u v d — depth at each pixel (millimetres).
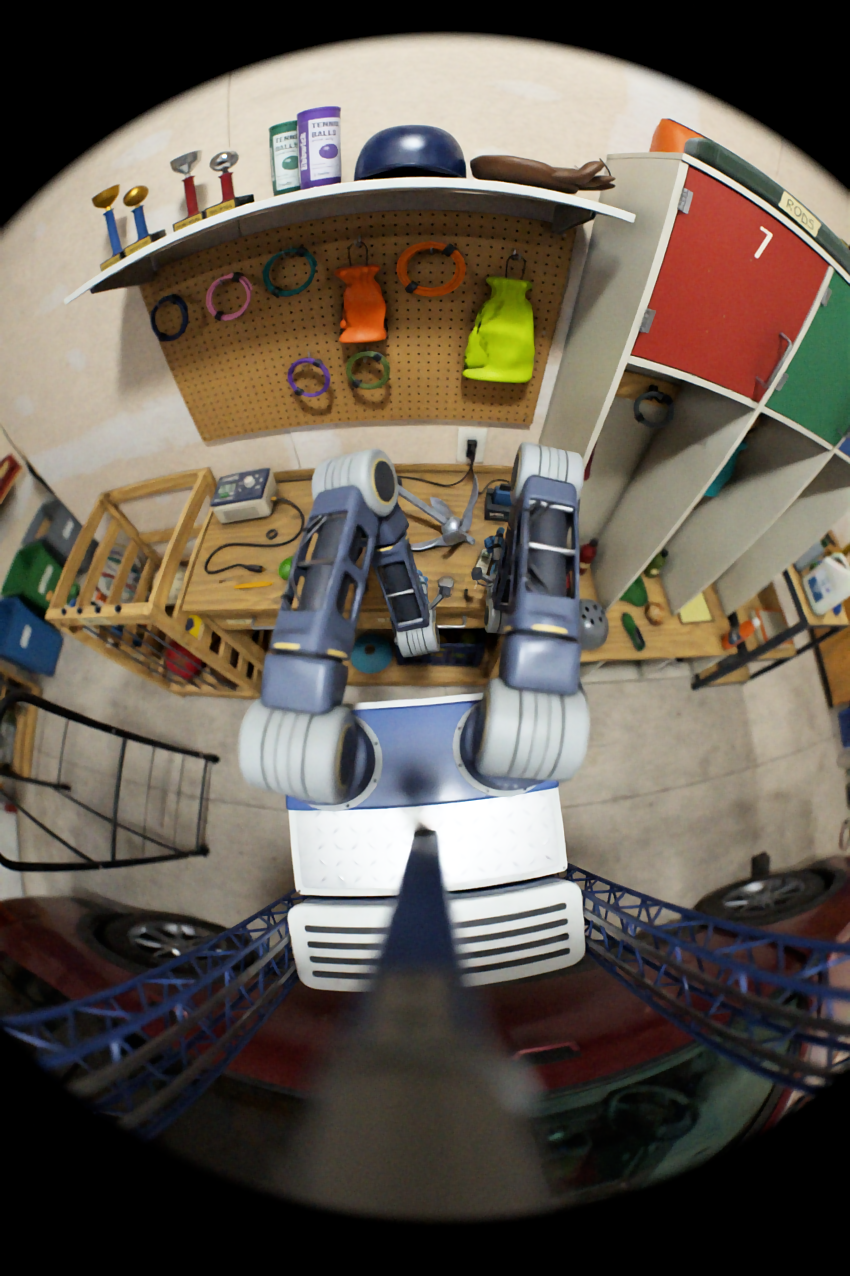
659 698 1811
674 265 312
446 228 461
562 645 400
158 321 523
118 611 806
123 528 1197
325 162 225
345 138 219
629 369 779
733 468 962
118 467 947
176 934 974
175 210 259
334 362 774
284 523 1068
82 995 265
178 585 1448
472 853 527
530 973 391
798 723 1742
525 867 517
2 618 1323
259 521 1071
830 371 356
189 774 1535
